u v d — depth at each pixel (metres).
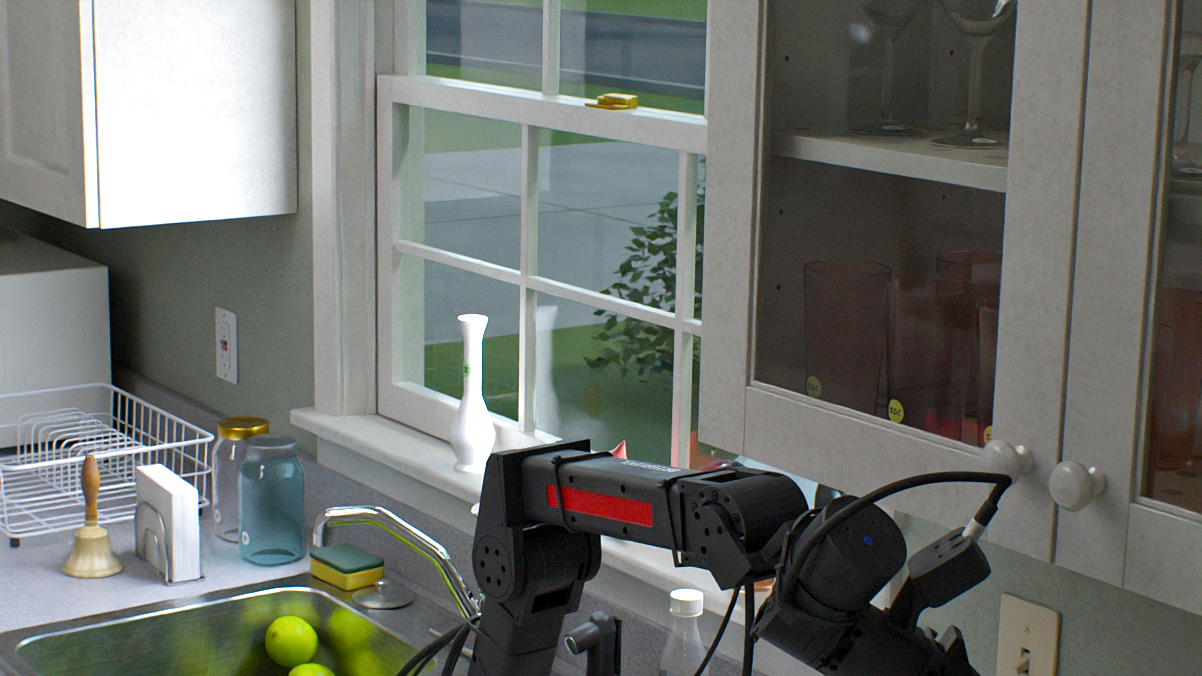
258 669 2.702
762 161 1.621
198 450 3.273
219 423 2.889
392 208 2.830
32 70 2.870
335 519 2.445
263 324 3.082
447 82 2.724
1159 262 1.315
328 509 2.452
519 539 1.540
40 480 3.118
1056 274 1.379
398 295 2.861
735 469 1.424
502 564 1.550
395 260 2.848
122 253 3.493
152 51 2.774
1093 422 1.366
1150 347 1.326
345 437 2.813
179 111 2.813
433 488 2.697
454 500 2.656
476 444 2.611
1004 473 1.395
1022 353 1.411
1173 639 1.737
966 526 1.473
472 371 2.609
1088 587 1.809
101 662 2.568
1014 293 1.411
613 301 2.439
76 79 2.739
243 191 2.893
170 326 3.362
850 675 1.336
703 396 1.706
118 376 3.511
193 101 2.823
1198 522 1.308
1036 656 1.861
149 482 2.766
